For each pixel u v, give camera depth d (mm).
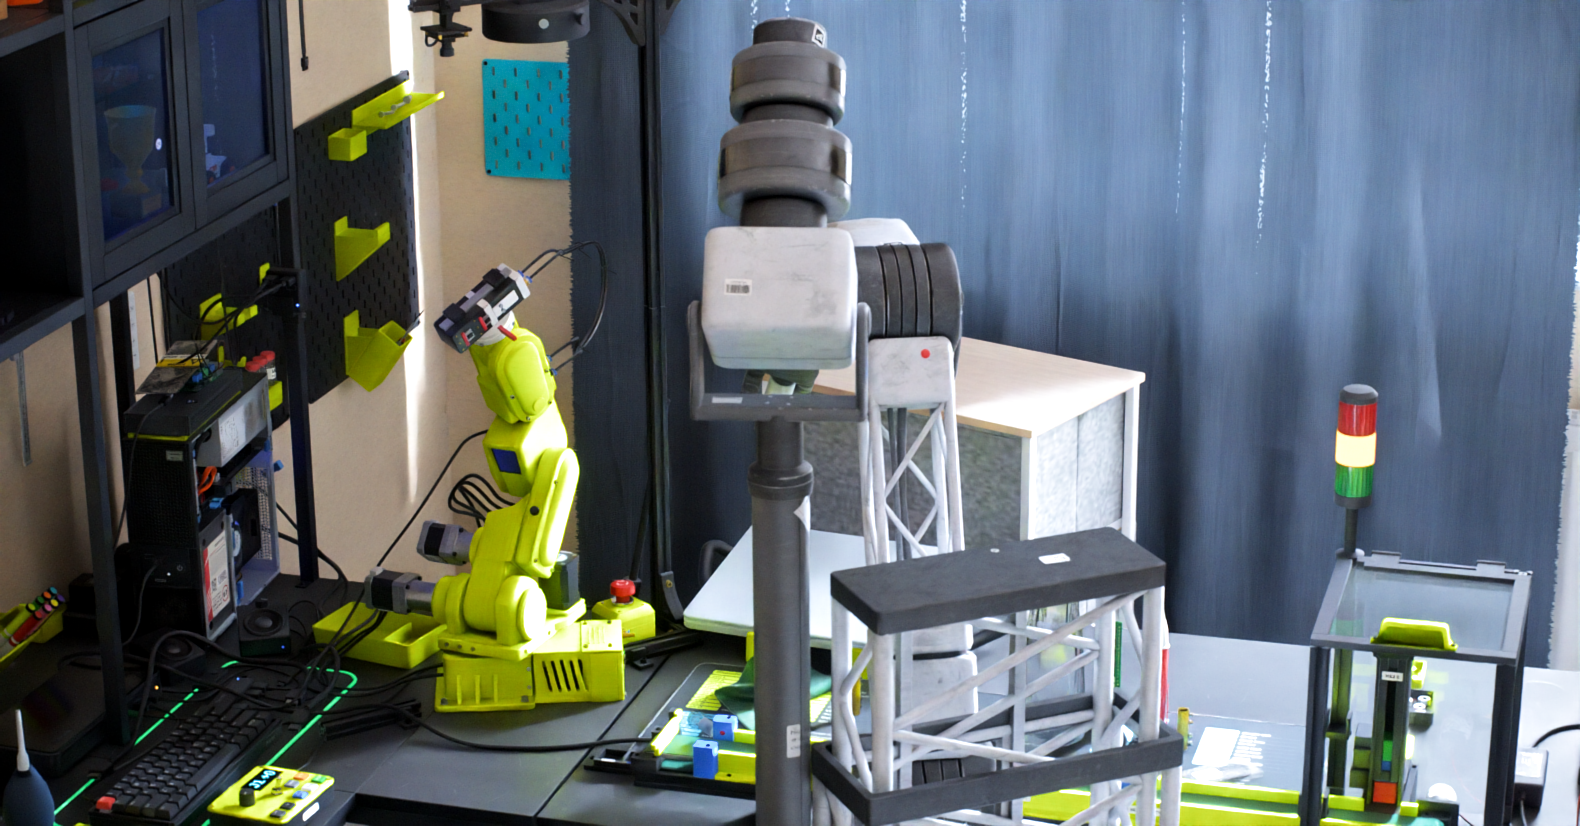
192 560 3880
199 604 3898
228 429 3971
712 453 5112
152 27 3593
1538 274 4639
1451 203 4652
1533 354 4683
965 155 4855
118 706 3650
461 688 3767
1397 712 3289
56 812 3487
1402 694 3281
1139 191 4795
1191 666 3876
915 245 3112
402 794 3544
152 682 3781
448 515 5428
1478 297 4696
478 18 5136
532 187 5205
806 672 2849
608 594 5271
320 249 4784
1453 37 4561
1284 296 4776
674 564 5233
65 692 3731
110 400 4192
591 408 5170
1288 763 3593
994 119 4787
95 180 3488
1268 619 4955
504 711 3764
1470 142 4626
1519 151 4582
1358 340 4785
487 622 3742
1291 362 4799
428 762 3626
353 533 5033
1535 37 4515
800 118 2775
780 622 2819
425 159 5190
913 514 4276
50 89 3418
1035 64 4755
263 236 4584
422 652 3903
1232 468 4890
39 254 3489
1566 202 4600
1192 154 4709
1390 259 4692
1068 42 4760
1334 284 4746
